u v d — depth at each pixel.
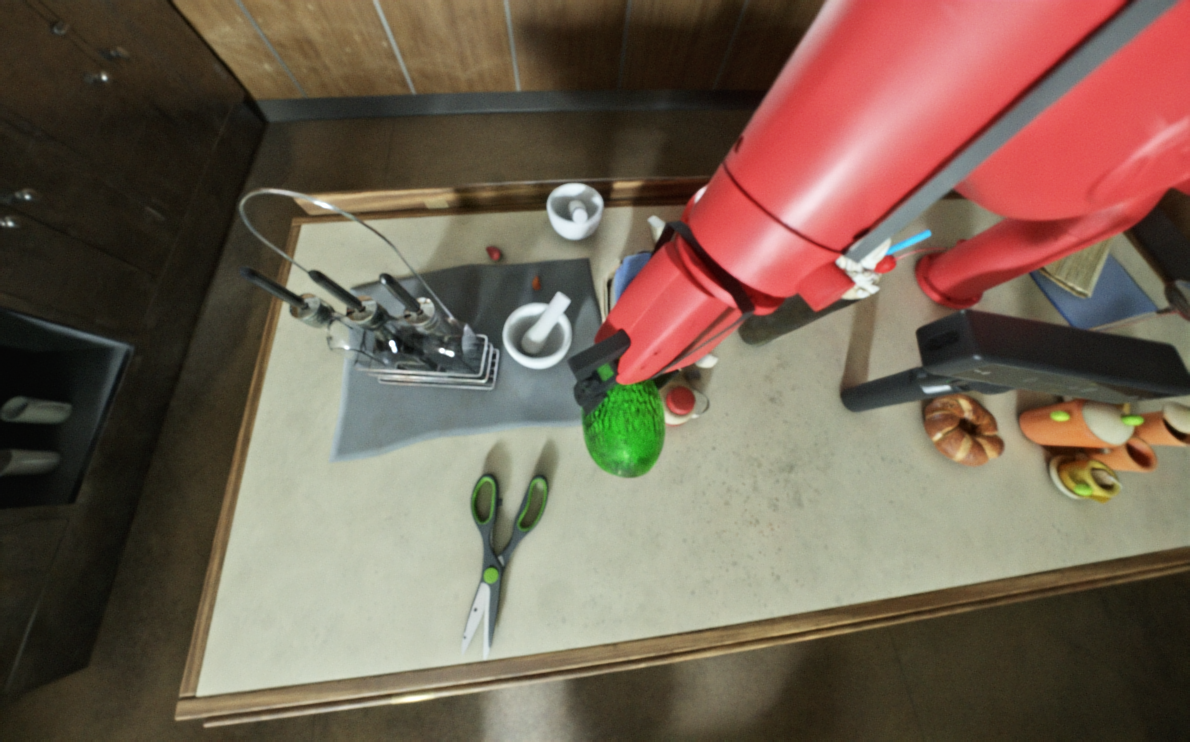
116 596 0.945
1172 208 1.559
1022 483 0.435
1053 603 1.055
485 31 1.395
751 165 0.117
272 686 0.328
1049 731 0.938
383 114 1.672
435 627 0.352
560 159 1.626
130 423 1.028
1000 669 0.986
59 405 0.903
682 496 0.410
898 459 0.438
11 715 0.844
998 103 0.080
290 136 1.605
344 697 0.329
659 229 0.350
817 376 0.474
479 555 0.378
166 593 0.954
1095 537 0.415
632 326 0.185
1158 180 0.095
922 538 0.405
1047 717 0.949
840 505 0.414
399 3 1.280
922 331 0.294
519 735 0.887
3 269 0.776
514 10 1.339
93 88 0.961
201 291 1.275
